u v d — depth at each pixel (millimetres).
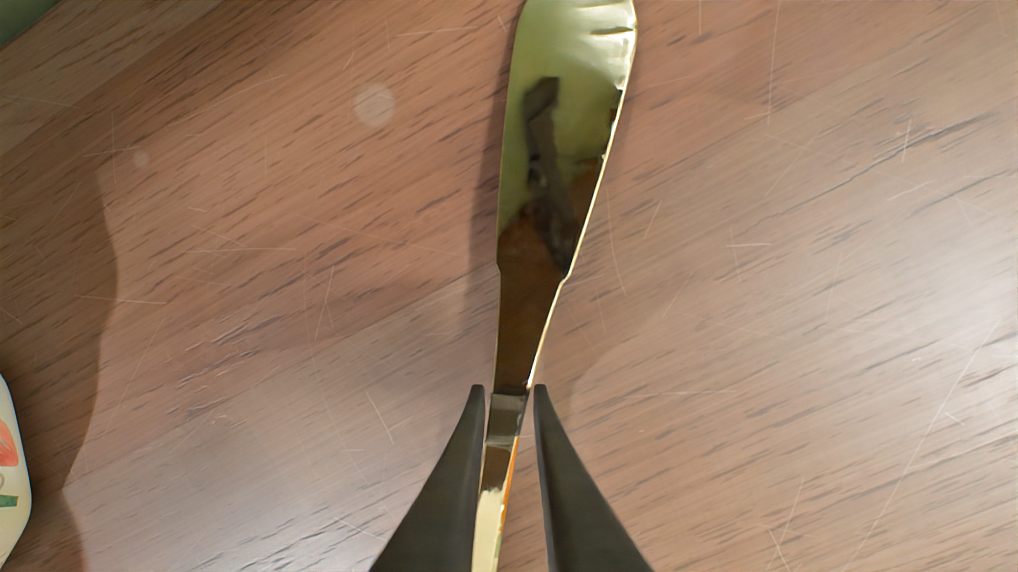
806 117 164
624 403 180
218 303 199
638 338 178
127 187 200
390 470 195
